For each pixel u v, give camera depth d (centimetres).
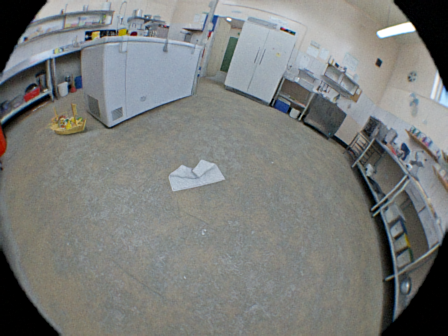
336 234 89.6
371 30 97.8
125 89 102.3
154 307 35.5
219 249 67.2
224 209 87.3
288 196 110.9
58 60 98.5
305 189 124.2
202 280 52.5
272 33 201.9
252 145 154.8
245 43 236.8
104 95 85.8
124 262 46.5
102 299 27.1
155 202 76.9
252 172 121.1
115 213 62.6
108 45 59.6
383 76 152.5
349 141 305.5
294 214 97.7
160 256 55.7
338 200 126.7
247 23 205.5
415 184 52.4
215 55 383.5
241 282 55.2
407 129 100.0
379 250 76.5
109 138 101.9
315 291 51.4
